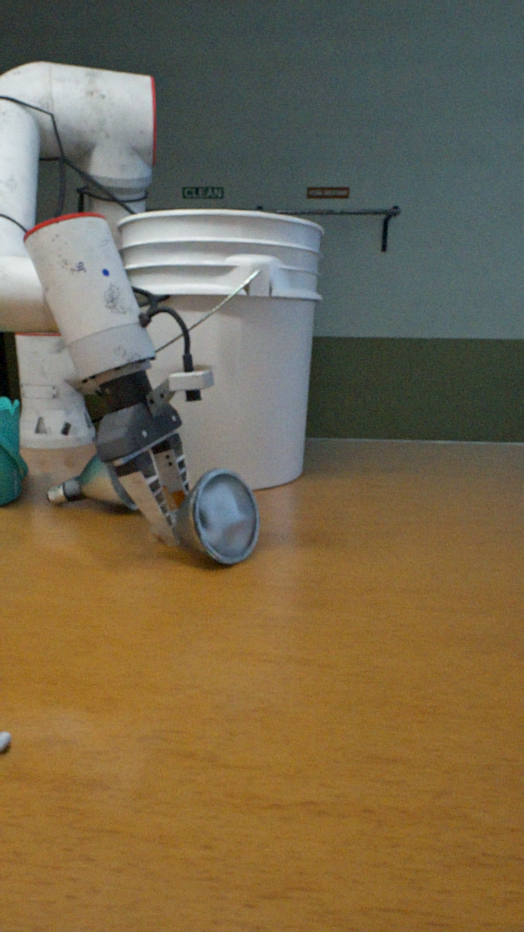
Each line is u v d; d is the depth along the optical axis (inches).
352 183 102.34
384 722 13.03
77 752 11.99
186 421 29.89
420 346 108.59
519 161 99.59
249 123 101.13
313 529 25.44
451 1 94.53
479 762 11.89
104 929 8.54
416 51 96.61
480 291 105.35
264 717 13.13
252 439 30.32
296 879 9.33
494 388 109.57
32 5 99.10
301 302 30.17
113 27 99.00
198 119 101.57
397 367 109.89
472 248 103.61
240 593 19.21
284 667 15.06
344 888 9.20
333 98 99.21
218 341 28.43
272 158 102.26
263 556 22.35
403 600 18.90
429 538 24.57
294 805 10.74
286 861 9.63
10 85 29.69
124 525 25.60
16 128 28.41
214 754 11.98
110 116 31.14
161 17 98.09
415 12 95.25
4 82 29.75
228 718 13.08
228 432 29.86
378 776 11.47
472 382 109.58
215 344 28.47
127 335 20.27
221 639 16.36
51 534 24.37
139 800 10.81
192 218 26.84
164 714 13.18
